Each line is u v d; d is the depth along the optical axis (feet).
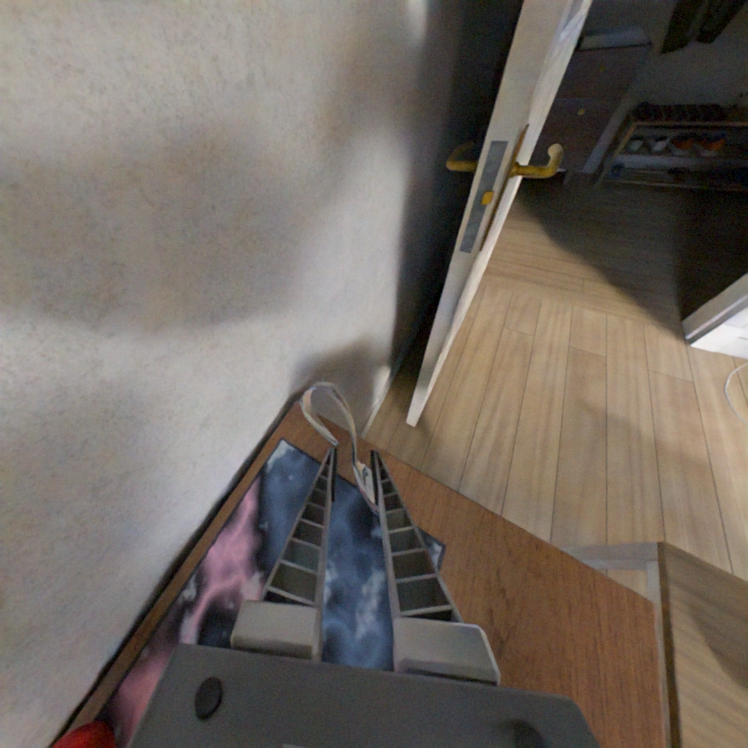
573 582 0.915
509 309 5.146
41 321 0.517
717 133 5.978
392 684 0.220
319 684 0.222
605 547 1.631
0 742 0.734
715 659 1.081
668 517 3.000
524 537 1.004
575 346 4.473
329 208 1.232
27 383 0.530
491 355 4.572
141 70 0.519
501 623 0.878
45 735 0.856
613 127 7.197
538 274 5.631
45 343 0.533
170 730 0.202
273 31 0.719
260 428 1.366
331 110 1.020
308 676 0.226
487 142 1.320
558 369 4.259
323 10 0.835
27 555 0.634
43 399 0.560
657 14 5.825
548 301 5.145
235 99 0.693
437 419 4.013
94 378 0.630
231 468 1.260
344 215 1.370
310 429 1.372
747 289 3.626
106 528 0.793
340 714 0.206
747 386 3.743
